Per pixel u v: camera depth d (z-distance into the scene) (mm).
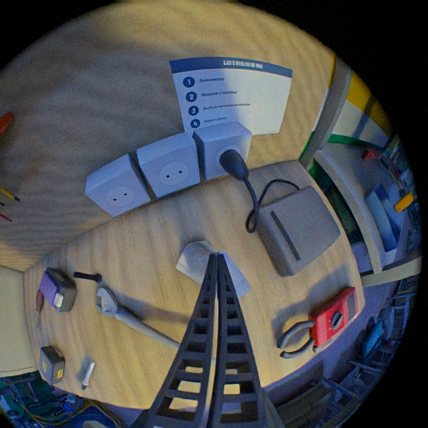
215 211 282
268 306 206
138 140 174
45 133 98
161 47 55
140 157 175
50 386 892
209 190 301
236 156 175
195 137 186
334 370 437
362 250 737
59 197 204
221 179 304
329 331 128
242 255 245
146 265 275
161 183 218
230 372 180
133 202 238
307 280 200
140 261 280
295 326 164
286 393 561
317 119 155
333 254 195
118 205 231
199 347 58
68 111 92
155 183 214
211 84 111
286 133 197
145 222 306
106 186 184
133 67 74
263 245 242
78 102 89
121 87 94
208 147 173
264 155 259
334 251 196
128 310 253
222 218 275
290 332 163
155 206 314
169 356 211
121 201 224
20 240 236
